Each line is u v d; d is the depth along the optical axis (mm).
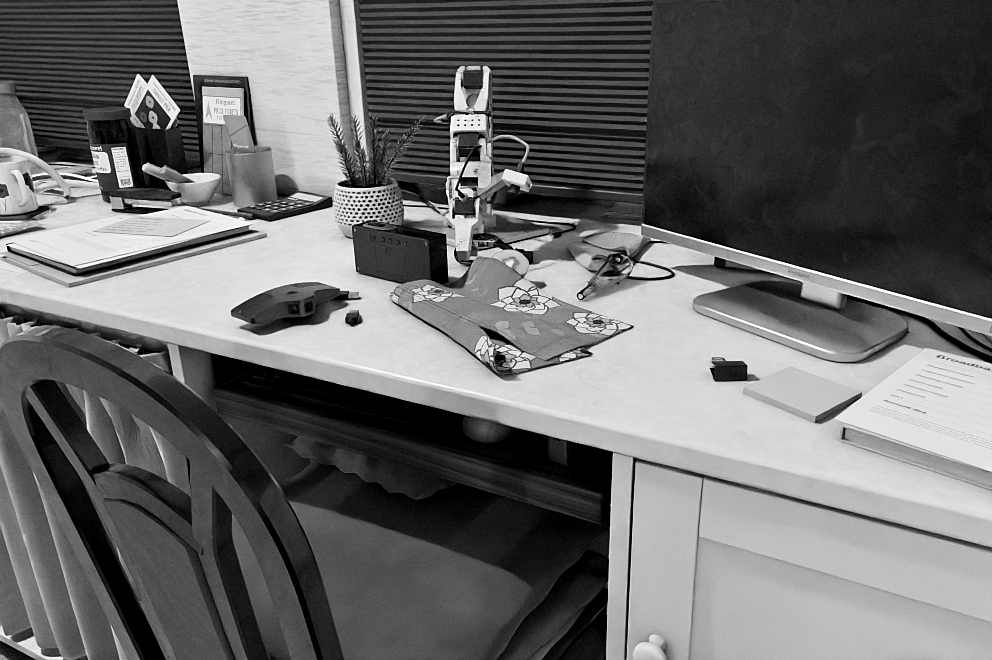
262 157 1529
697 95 977
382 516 979
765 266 949
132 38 1758
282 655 806
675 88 1003
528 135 1389
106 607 827
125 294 1080
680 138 1015
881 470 638
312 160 1586
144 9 1715
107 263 1169
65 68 1898
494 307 962
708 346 874
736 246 979
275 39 1528
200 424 517
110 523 701
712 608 740
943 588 624
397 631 800
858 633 676
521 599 859
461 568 883
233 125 1505
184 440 527
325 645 572
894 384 742
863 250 841
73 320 1152
